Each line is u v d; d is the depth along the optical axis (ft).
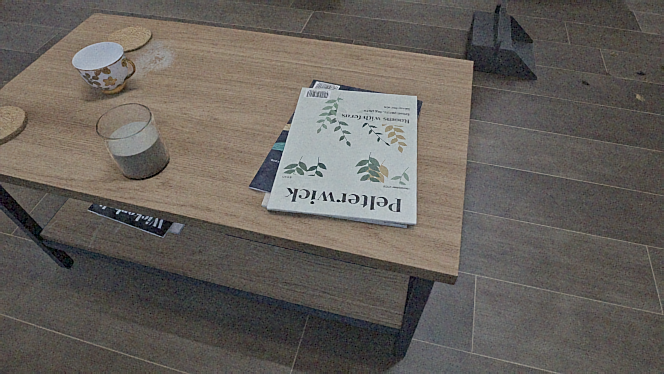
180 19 5.877
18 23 5.921
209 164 2.154
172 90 2.563
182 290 3.187
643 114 4.470
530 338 2.920
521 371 2.776
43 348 2.898
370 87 2.559
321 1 6.168
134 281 3.238
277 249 2.855
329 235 1.867
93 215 3.054
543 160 4.034
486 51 4.770
